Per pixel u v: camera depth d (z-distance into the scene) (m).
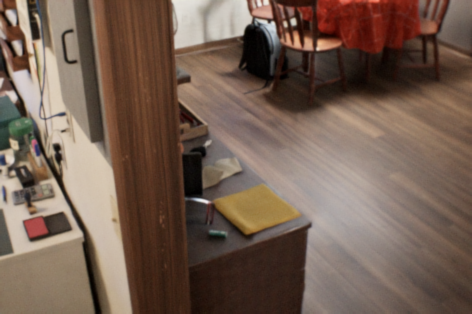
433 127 3.894
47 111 2.123
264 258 1.659
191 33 5.408
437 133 3.813
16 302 1.841
